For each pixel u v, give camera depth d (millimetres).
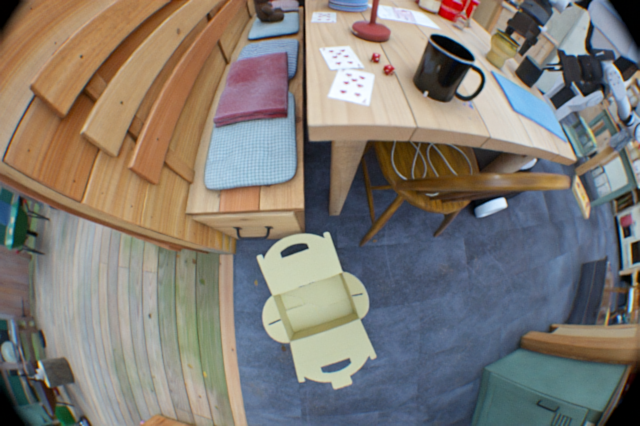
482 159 872
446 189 312
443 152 595
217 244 768
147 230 420
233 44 812
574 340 301
